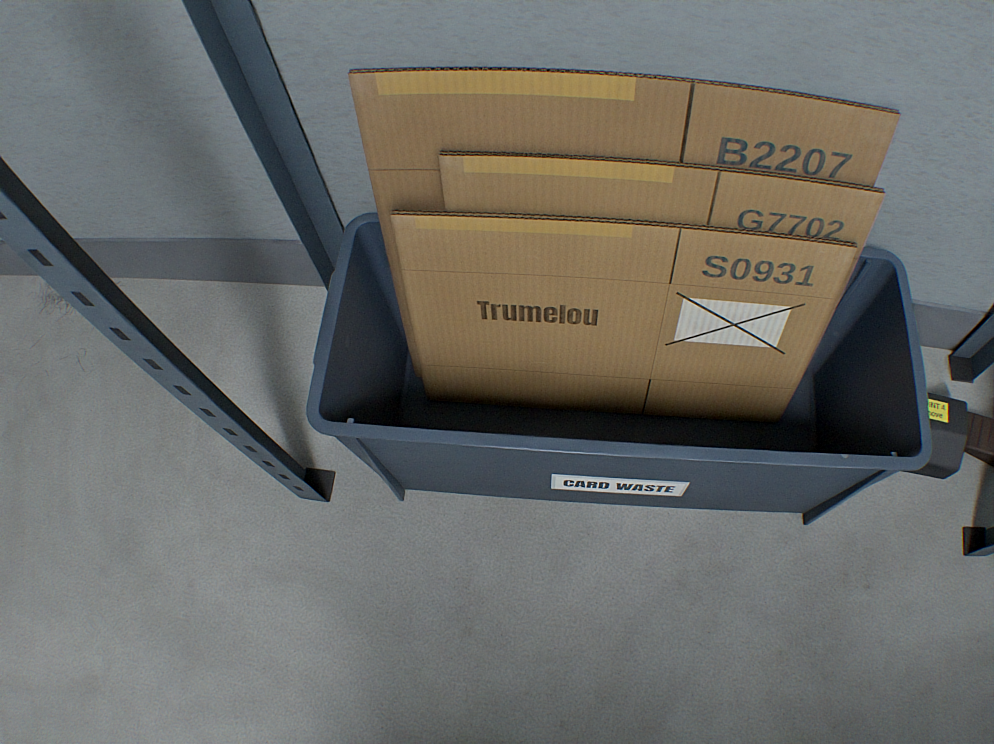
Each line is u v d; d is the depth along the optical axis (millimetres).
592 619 783
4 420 944
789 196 577
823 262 623
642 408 854
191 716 766
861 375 712
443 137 589
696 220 620
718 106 523
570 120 558
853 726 699
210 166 745
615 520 825
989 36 408
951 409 772
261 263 933
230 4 502
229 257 926
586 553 813
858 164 541
